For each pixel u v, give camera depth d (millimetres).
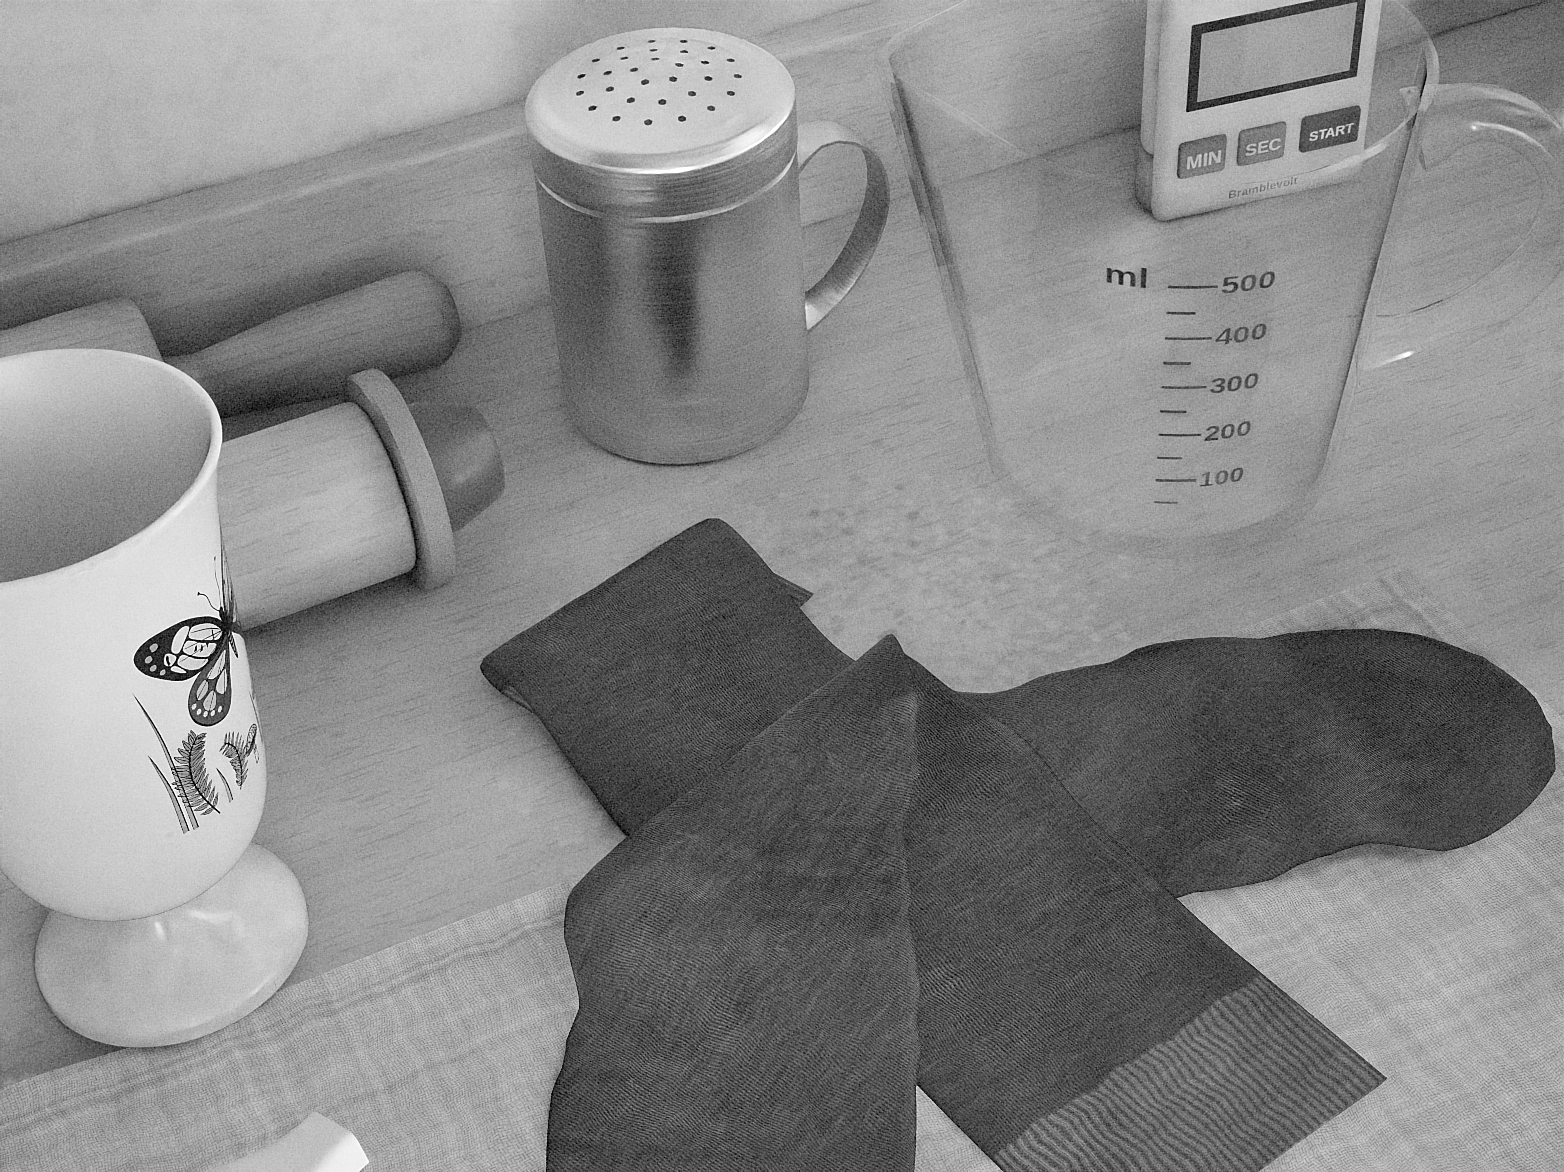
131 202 662
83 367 485
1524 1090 495
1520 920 528
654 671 588
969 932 527
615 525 644
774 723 565
